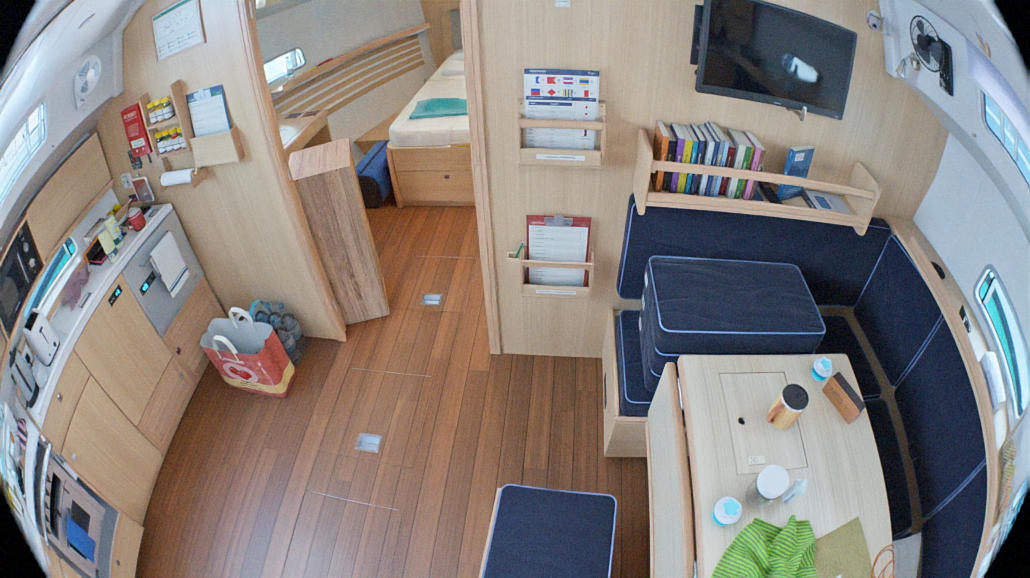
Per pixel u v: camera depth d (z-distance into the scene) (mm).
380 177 3088
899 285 1320
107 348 1311
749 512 875
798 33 990
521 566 1086
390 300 2504
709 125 1313
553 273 1774
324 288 2033
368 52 3650
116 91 1256
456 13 3946
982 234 937
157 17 1102
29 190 890
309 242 1884
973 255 1000
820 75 1060
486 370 2141
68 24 432
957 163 1061
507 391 2050
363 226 2031
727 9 999
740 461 981
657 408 1325
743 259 1593
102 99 1200
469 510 1627
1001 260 800
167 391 1719
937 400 999
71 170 1283
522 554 1113
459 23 4018
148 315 1600
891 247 1369
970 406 774
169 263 1697
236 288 2121
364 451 1817
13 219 802
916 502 993
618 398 1589
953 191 1122
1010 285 727
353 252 2100
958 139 937
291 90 3004
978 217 957
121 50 1156
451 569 1439
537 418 1940
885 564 639
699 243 1571
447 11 3965
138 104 1346
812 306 1333
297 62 2995
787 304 1338
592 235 1700
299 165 1865
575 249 1697
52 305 1158
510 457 1802
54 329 1099
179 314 1850
